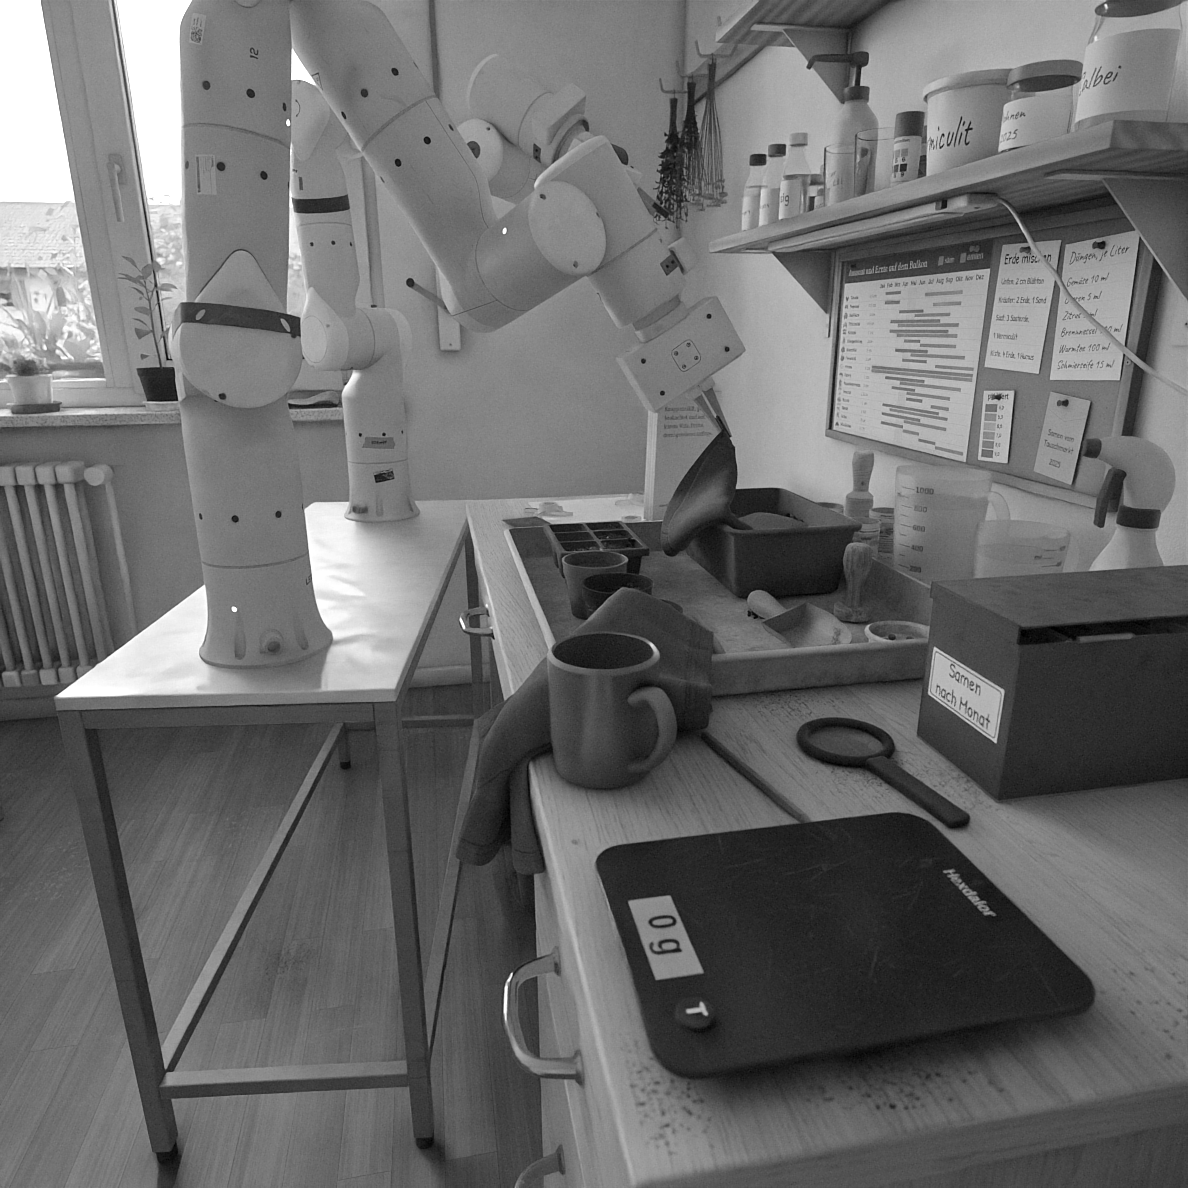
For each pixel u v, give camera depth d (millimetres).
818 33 1401
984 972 412
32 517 2180
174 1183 1108
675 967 416
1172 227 788
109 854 989
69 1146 1159
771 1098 366
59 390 2246
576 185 926
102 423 2109
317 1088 1111
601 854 506
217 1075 1111
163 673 990
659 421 1381
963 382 1153
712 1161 339
